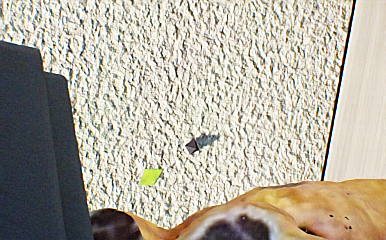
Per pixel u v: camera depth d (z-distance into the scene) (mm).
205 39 143
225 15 144
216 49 144
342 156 153
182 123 141
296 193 66
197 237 59
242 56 146
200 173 144
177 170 142
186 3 141
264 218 58
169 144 141
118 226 62
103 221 62
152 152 139
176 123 141
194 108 142
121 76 136
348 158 151
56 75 58
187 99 142
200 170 144
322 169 155
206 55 143
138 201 139
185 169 142
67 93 56
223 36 144
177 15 140
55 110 54
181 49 141
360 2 156
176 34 140
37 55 56
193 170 143
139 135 138
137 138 138
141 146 138
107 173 136
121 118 136
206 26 143
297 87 152
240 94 146
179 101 141
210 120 144
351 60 155
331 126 157
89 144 134
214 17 143
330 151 156
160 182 140
